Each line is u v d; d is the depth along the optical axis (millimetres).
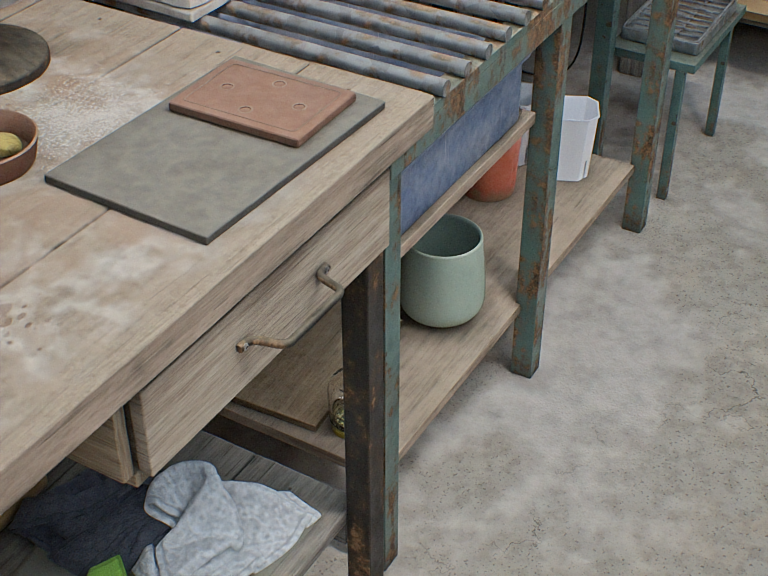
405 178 1666
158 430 1113
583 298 2494
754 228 2689
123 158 1242
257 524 1684
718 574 1937
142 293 1083
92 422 996
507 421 2212
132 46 1461
